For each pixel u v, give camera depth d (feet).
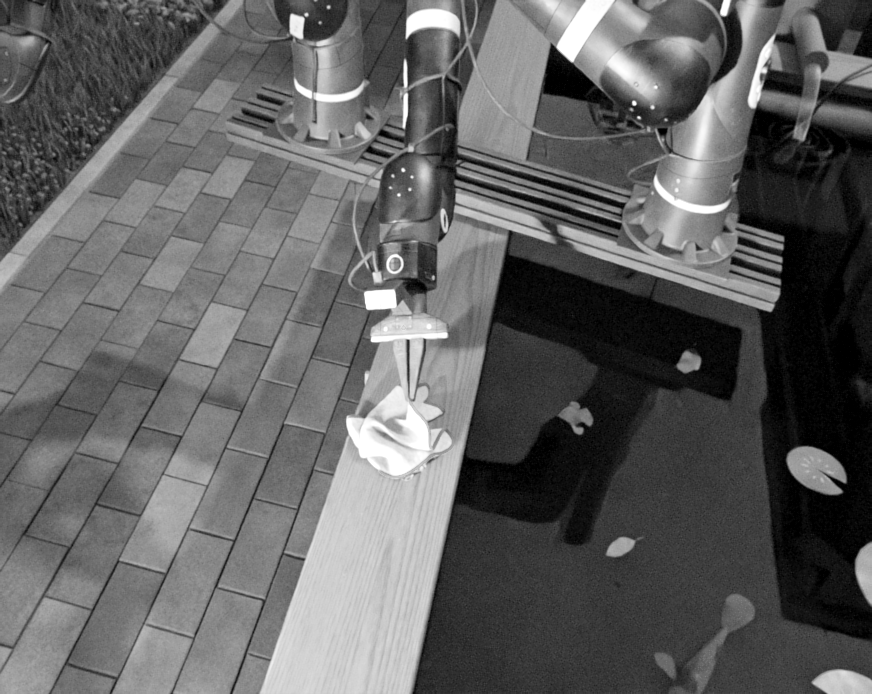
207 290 7.310
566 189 5.272
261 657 5.133
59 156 8.345
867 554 4.051
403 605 3.357
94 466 5.966
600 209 5.117
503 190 5.199
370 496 3.700
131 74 9.673
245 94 9.592
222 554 5.571
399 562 3.488
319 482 6.031
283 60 10.211
